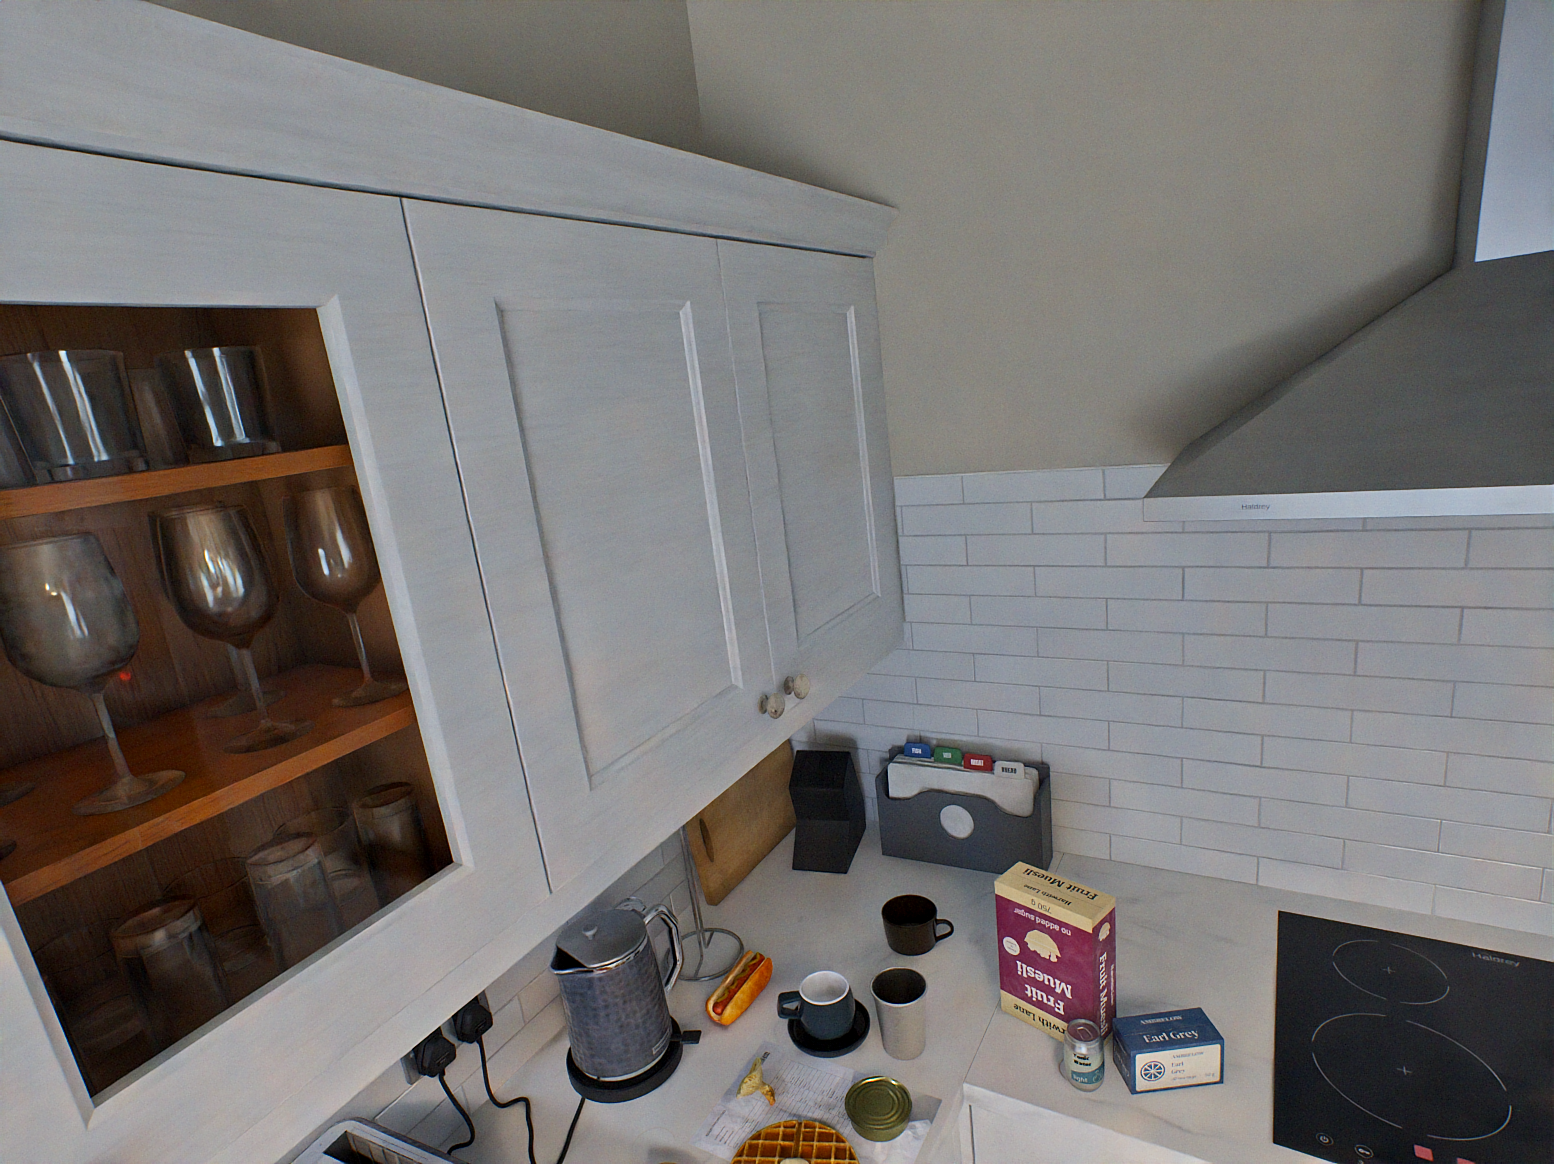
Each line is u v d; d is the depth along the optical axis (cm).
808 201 129.1
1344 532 134.1
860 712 190.3
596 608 99.7
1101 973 121.3
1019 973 130.0
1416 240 120.2
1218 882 159.6
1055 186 140.9
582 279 94.4
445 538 80.3
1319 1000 128.6
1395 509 89.6
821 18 151.6
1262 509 95.8
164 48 55.4
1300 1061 118.5
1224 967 138.2
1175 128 130.3
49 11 50.3
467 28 120.6
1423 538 129.2
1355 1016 124.9
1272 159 125.6
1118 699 160.3
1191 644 150.8
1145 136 132.6
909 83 147.5
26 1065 54.5
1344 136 120.8
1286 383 122.2
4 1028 53.5
